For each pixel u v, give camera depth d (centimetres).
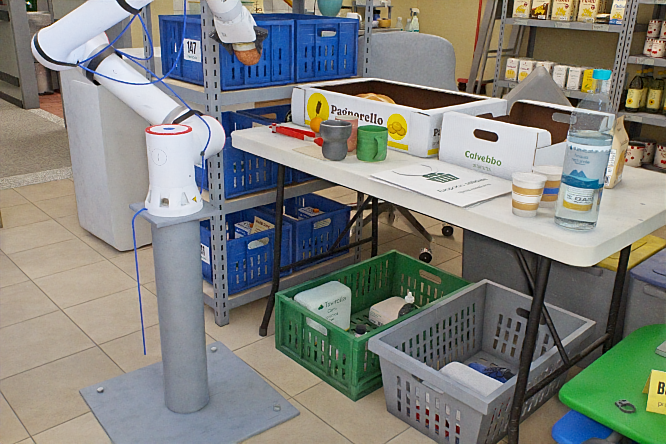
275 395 192.9
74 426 179.0
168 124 164.1
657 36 399.4
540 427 184.2
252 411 185.5
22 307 241.9
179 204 160.1
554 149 158.3
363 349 190.5
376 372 196.5
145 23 222.0
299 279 253.6
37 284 260.1
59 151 456.4
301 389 198.1
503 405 167.9
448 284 231.3
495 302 215.4
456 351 221.4
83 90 270.7
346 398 194.5
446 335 204.7
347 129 170.6
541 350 205.1
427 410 183.0
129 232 290.4
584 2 424.4
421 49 248.4
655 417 105.9
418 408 183.9
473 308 226.5
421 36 248.4
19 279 263.9
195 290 172.0
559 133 189.3
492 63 524.6
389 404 187.1
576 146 122.7
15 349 214.7
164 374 181.8
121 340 221.9
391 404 186.4
